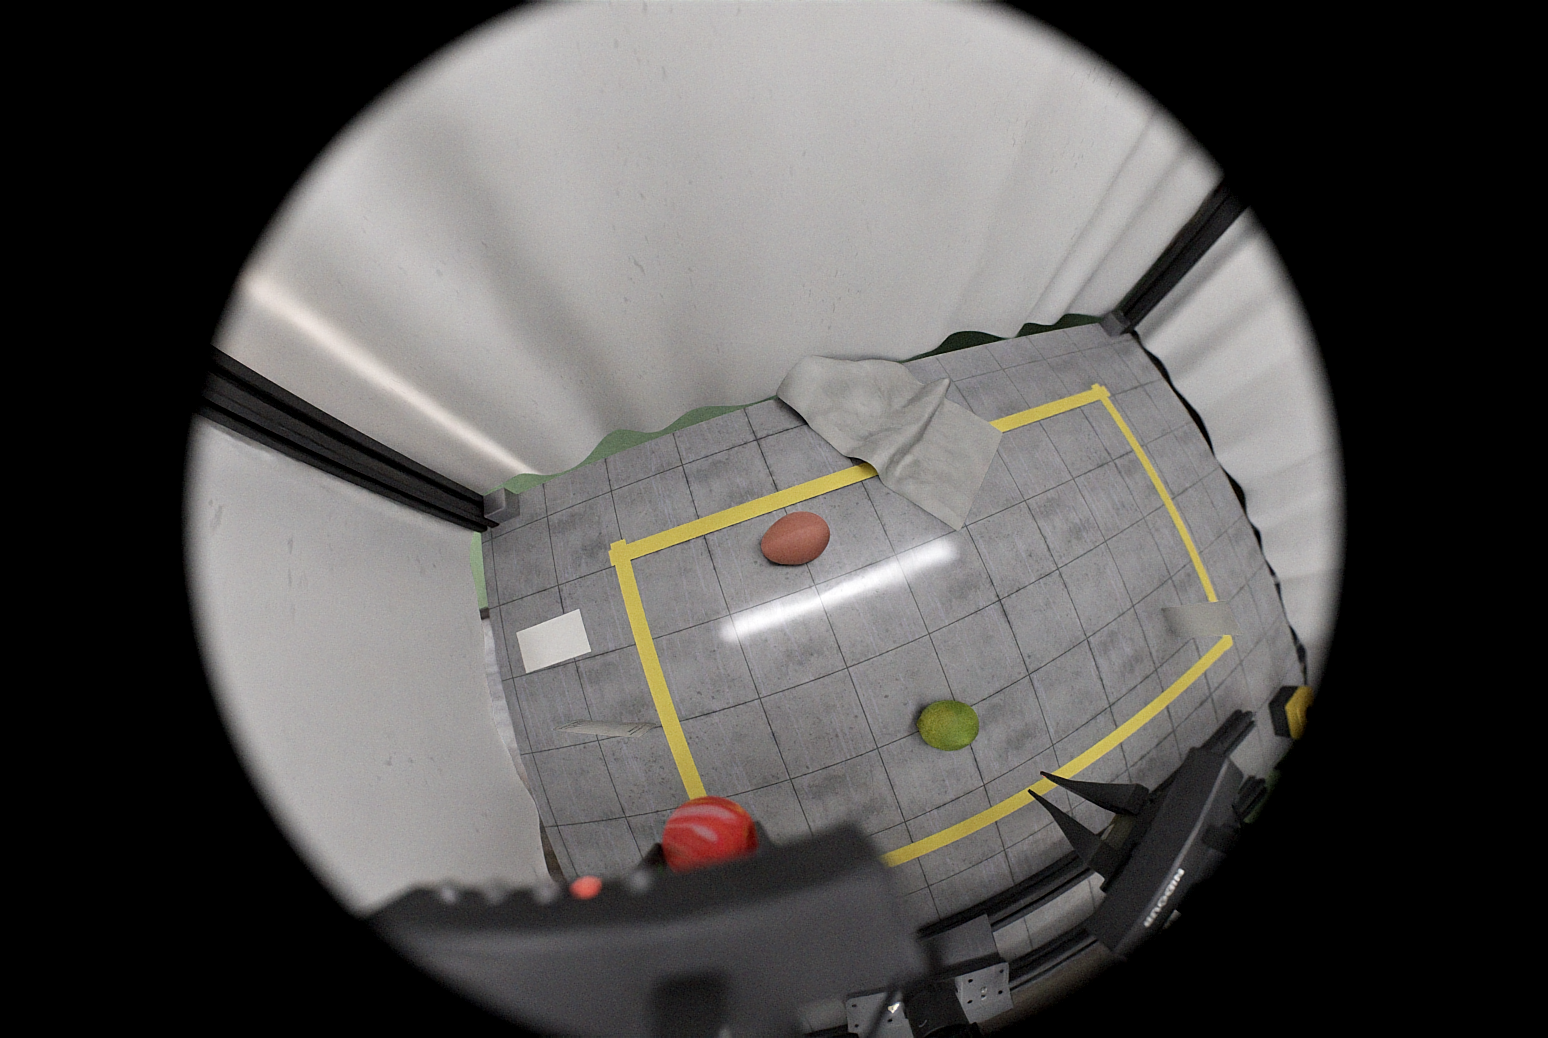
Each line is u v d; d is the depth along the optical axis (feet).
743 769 1.188
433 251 0.608
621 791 1.174
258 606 0.501
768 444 1.577
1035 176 0.856
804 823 1.108
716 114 0.535
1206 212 0.859
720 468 1.557
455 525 1.430
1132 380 1.597
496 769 1.110
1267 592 1.137
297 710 0.524
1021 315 1.534
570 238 0.719
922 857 1.023
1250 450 1.184
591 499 1.555
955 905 0.933
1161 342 1.559
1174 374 1.558
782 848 0.219
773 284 1.061
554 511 1.551
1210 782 0.320
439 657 1.111
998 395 1.595
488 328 0.877
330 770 0.539
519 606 1.425
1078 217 0.961
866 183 0.819
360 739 0.673
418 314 0.680
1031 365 1.646
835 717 1.229
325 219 0.368
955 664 1.252
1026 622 1.272
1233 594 1.172
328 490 0.819
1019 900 0.840
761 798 1.149
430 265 0.625
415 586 1.110
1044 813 1.019
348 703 0.684
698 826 0.548
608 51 0.372
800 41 0.428
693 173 0.662
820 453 1.549
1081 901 0.847
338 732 0.614
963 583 1.343
